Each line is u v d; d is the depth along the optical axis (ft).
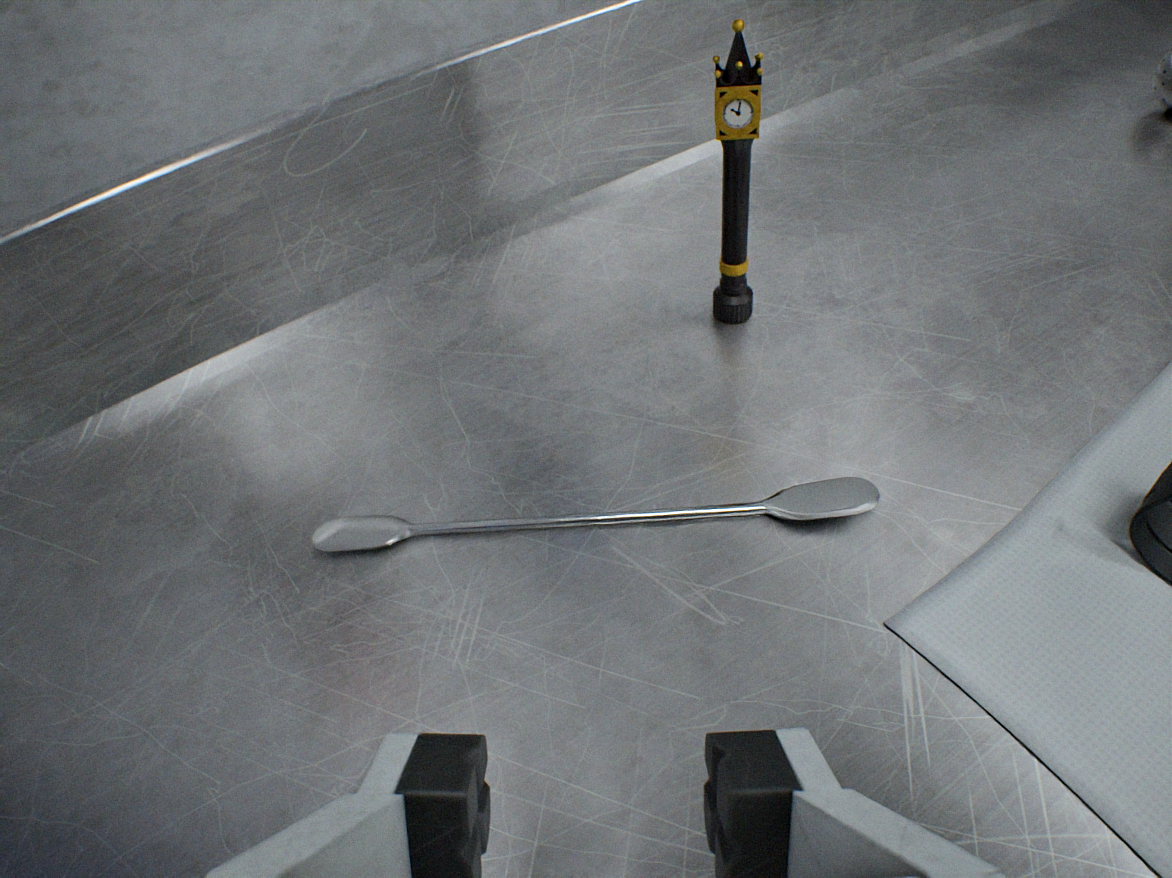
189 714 0.747
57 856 0.654
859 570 0.750
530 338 1.103
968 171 1.262
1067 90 1.445
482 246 1.301
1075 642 0.654
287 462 0.995
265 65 1.136
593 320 1.111
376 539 0.861
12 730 0.759
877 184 1.270
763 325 1.044
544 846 0.612
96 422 1.118
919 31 1.576
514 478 0.912
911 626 0.695
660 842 0.600
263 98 1.165
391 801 0.279
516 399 1.013
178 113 1.110
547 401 1.001
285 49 1.137
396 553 0.858
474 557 0.837
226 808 0.671
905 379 0.929
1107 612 0.668
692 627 0.736
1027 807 0.568
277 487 0.964
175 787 0.692
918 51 1.605
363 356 1.136
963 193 1.214
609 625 0.752
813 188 1.289
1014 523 0.754
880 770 0.611
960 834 0.564
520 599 0.789
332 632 0.794
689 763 0.643
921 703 0.645
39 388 1.063
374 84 1.070
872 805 0.263
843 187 1.277
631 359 1.035
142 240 1.020
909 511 0.790
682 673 0.703
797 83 1.488
